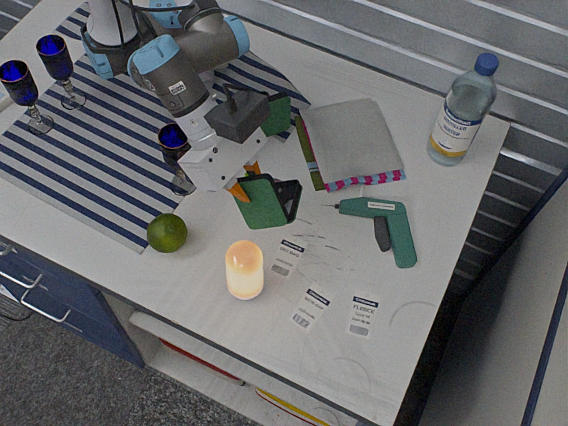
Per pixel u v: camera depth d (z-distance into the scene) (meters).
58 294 1.425
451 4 1.098
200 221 1.118
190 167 0.853
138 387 1.847
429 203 1.153
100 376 1.859
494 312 1.354
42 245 1.083
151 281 1.056
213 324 1.021
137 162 1.175
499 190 1.452
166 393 1.840
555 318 0.897
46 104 1.238
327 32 1.294
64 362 1.877
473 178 1.184
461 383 1.361
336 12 1.238
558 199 1.235
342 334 1.019
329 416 1.353
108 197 1.134
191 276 1.063
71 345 1.904
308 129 1.200
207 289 1.052
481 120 1.071
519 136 1.282
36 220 1.108
